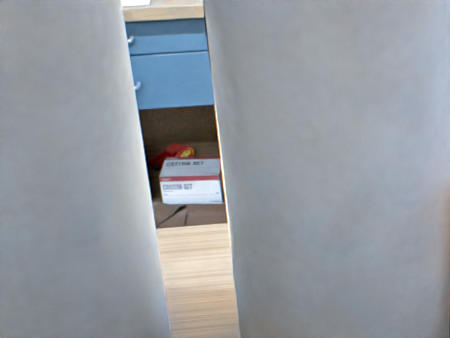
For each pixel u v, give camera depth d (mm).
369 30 394
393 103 413
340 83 402
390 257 447
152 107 3063
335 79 401
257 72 405
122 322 473
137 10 2886
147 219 477
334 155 416
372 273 447
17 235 429
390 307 459
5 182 417
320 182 422
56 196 428
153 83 3028
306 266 443
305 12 387
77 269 447
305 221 432
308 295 450
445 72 434
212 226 611
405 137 424
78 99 418
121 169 448
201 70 3031
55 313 451
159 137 3789
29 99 405
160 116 3750
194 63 3017
